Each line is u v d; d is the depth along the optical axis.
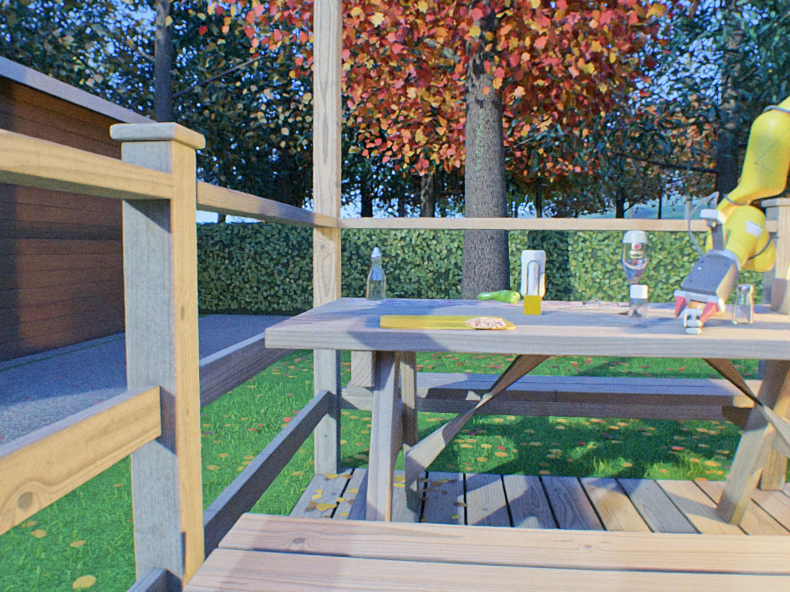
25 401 3.355
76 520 1.897
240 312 7.957
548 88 6.791
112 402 0.855
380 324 1.142
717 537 0.915
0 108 4.408
